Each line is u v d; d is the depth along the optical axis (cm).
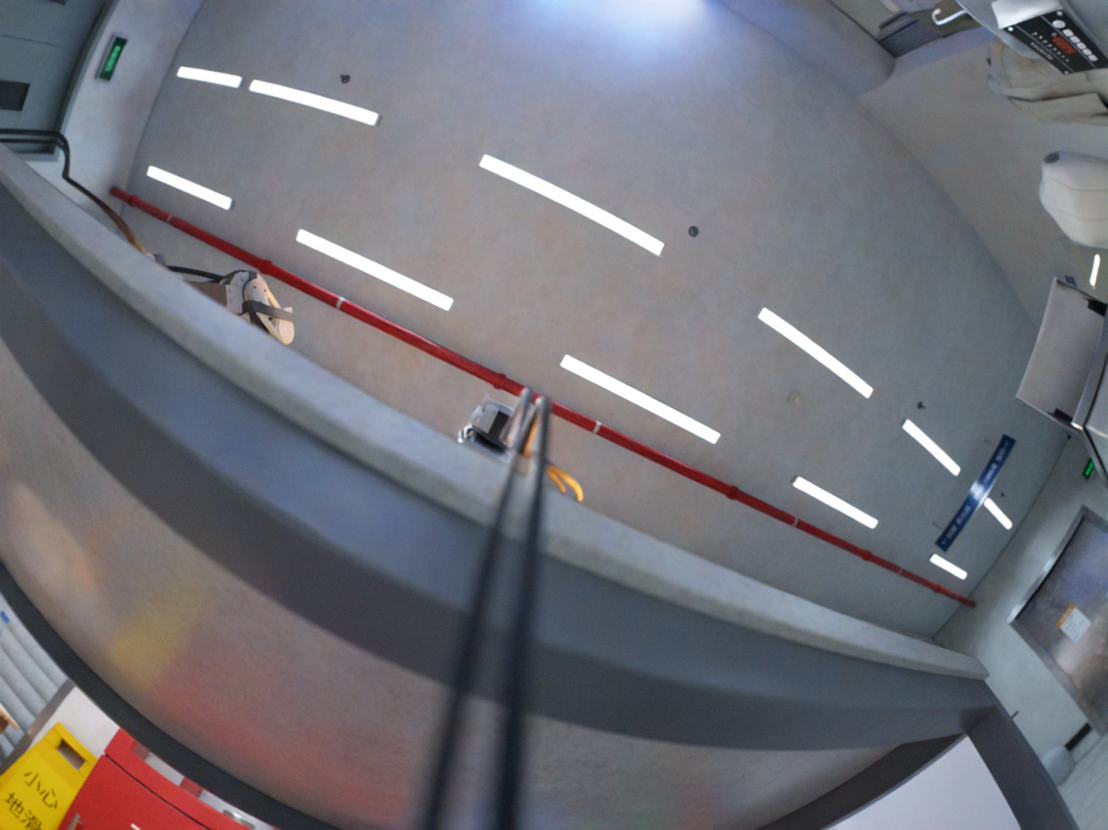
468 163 210.7
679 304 235.8
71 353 9.0
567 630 13.1
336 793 30.7
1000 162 130.4
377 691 21.0
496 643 12.1
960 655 26.9
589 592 15.5
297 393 14.9
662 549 19.7
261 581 11.7
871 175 203.0
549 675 12.7
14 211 9.3
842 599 318.1
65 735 29.5
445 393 254.7
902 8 72.8
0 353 13.7
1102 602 143.0
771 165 206.6
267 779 32.9
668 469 270.2
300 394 14.9
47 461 16.7
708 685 13.3
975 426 259.9
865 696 16.2
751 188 212.0
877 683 17.9
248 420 13.1
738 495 253.6
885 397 252.4
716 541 290.1
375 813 32.5
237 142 198.0
